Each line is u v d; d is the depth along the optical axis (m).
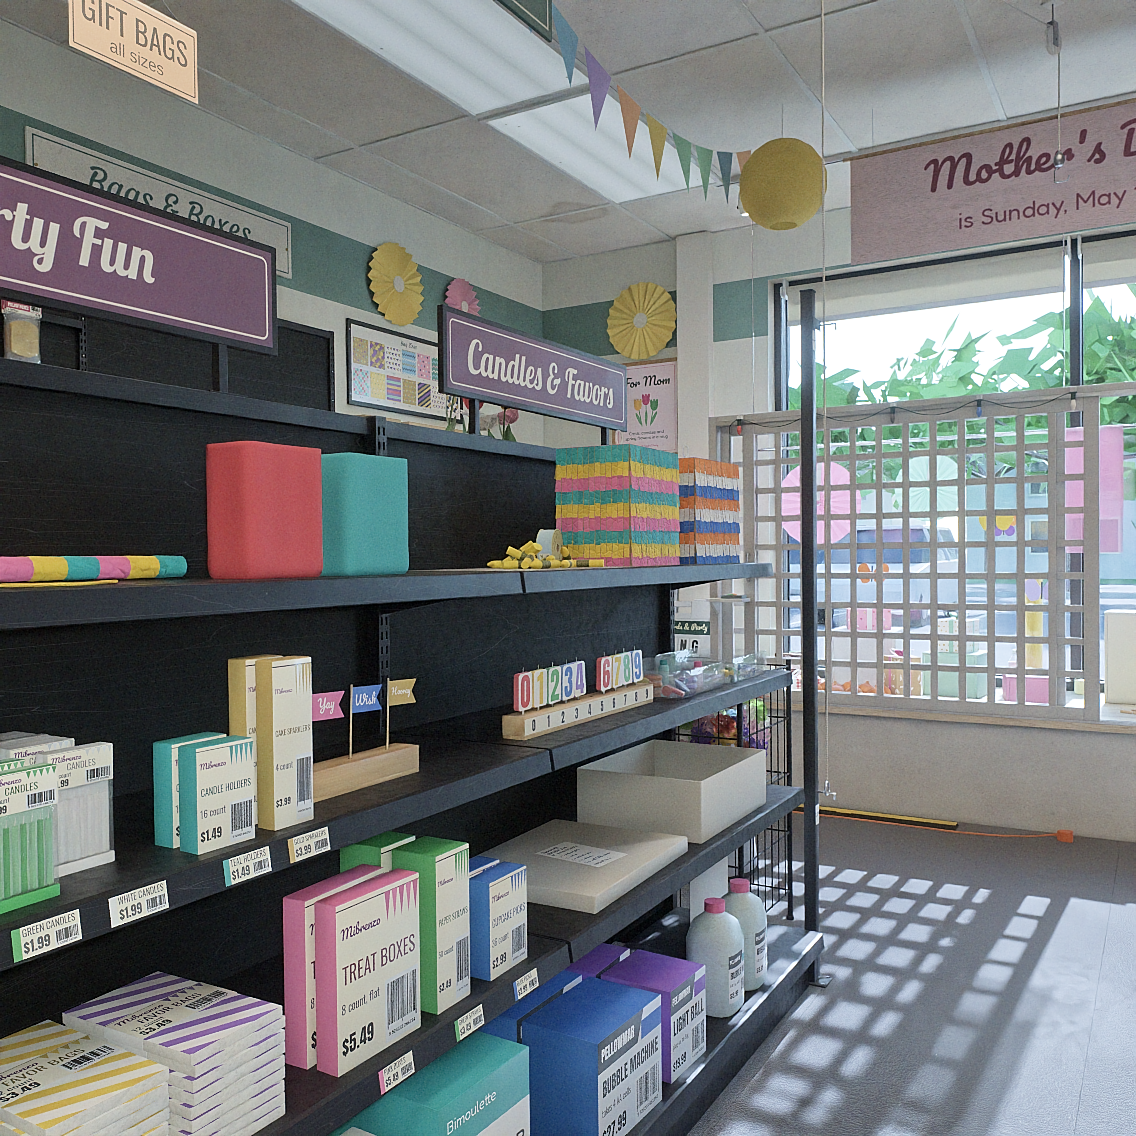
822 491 4.534
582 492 2.128
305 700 1.183
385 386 4.983
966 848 3.861
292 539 1.318
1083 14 3.407
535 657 2.253
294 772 1.168
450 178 4.821
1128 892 3.346
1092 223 3.702
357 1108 1.175
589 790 2.263
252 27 3.431
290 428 1.624
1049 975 2.701
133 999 1.135
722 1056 2.019
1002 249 5.008
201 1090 1.015
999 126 3.849
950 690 4.732
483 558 2.082
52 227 1.276
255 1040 1.080
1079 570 4.863
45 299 1.268
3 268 1.222
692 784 2.136
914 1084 2.156
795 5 3.331
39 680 1.262
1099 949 2.872
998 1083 2.156
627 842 2.040
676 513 2.290
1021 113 4.174
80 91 3.594
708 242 5.623
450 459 1.986
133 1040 1.047
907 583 4.316
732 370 5.629
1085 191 3.712
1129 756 3.914
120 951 1.360
